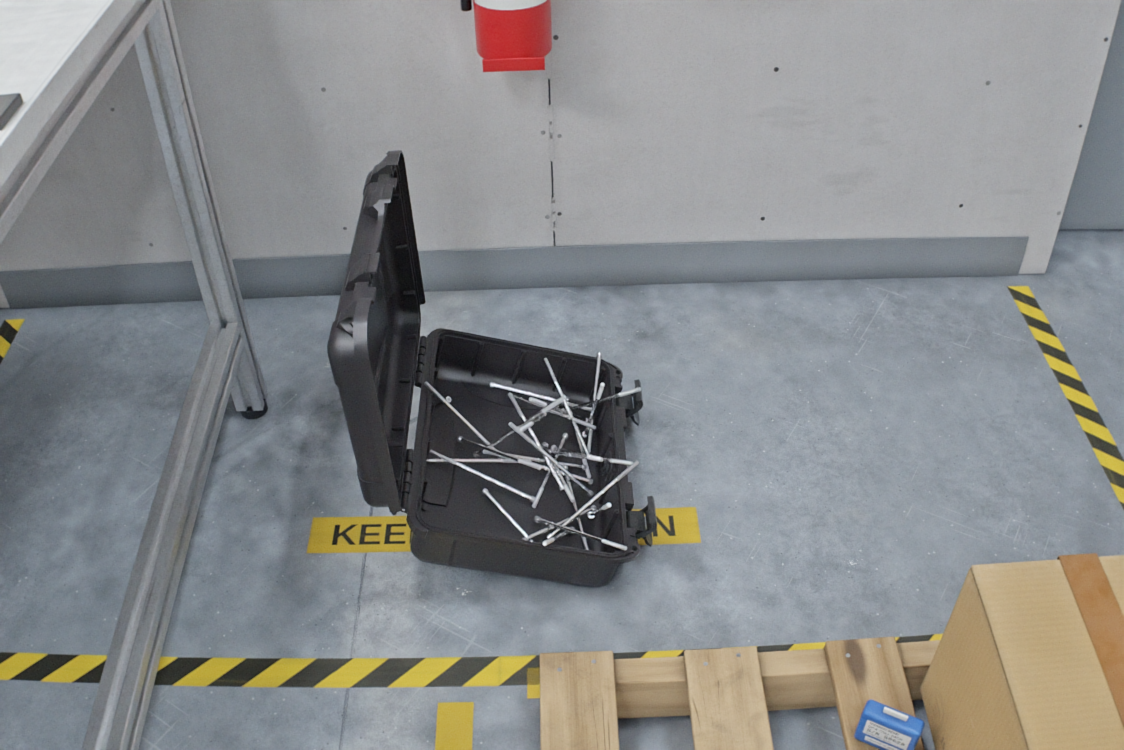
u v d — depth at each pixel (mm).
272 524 1690
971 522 1653
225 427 1865
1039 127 1925
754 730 1257
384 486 1386
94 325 2102
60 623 1537
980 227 2077
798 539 1642
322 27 1777
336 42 1797
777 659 1352
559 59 1831
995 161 1975
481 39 1683
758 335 2024
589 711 1286
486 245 2087
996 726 1032
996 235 2090
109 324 2103
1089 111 1900
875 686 1296
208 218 1598
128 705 1182
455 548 1494
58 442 1842
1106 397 1863
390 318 1723
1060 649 1026
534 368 1842
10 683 1452
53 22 1144
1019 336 2003
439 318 2087
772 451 1789
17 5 1199
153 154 1928
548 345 2016
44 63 1053
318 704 1435
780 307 2088
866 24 1791
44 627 1531
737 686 1306
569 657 1348
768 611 1540
